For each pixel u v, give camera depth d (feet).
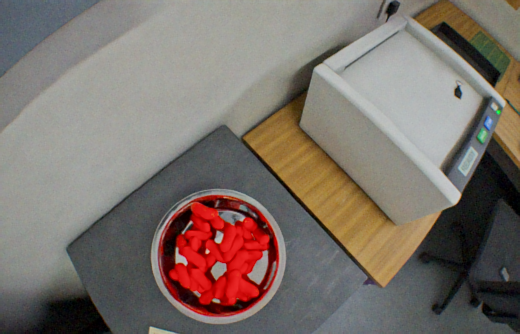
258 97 1.890
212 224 1.317
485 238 2.689
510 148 2.166
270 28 1.362
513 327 1.931
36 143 0.808
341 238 1.819
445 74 1.668
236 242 1.266
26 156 0.801
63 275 1.635
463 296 3.625
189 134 1.618
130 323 1.235
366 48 1.598
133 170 1.453
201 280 1.199
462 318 3.452
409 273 3.861
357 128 1.525
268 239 1.271
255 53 1.455
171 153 1.627
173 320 1.263
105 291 1.299
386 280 1.689
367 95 1.543
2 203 0.807
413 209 1.522
